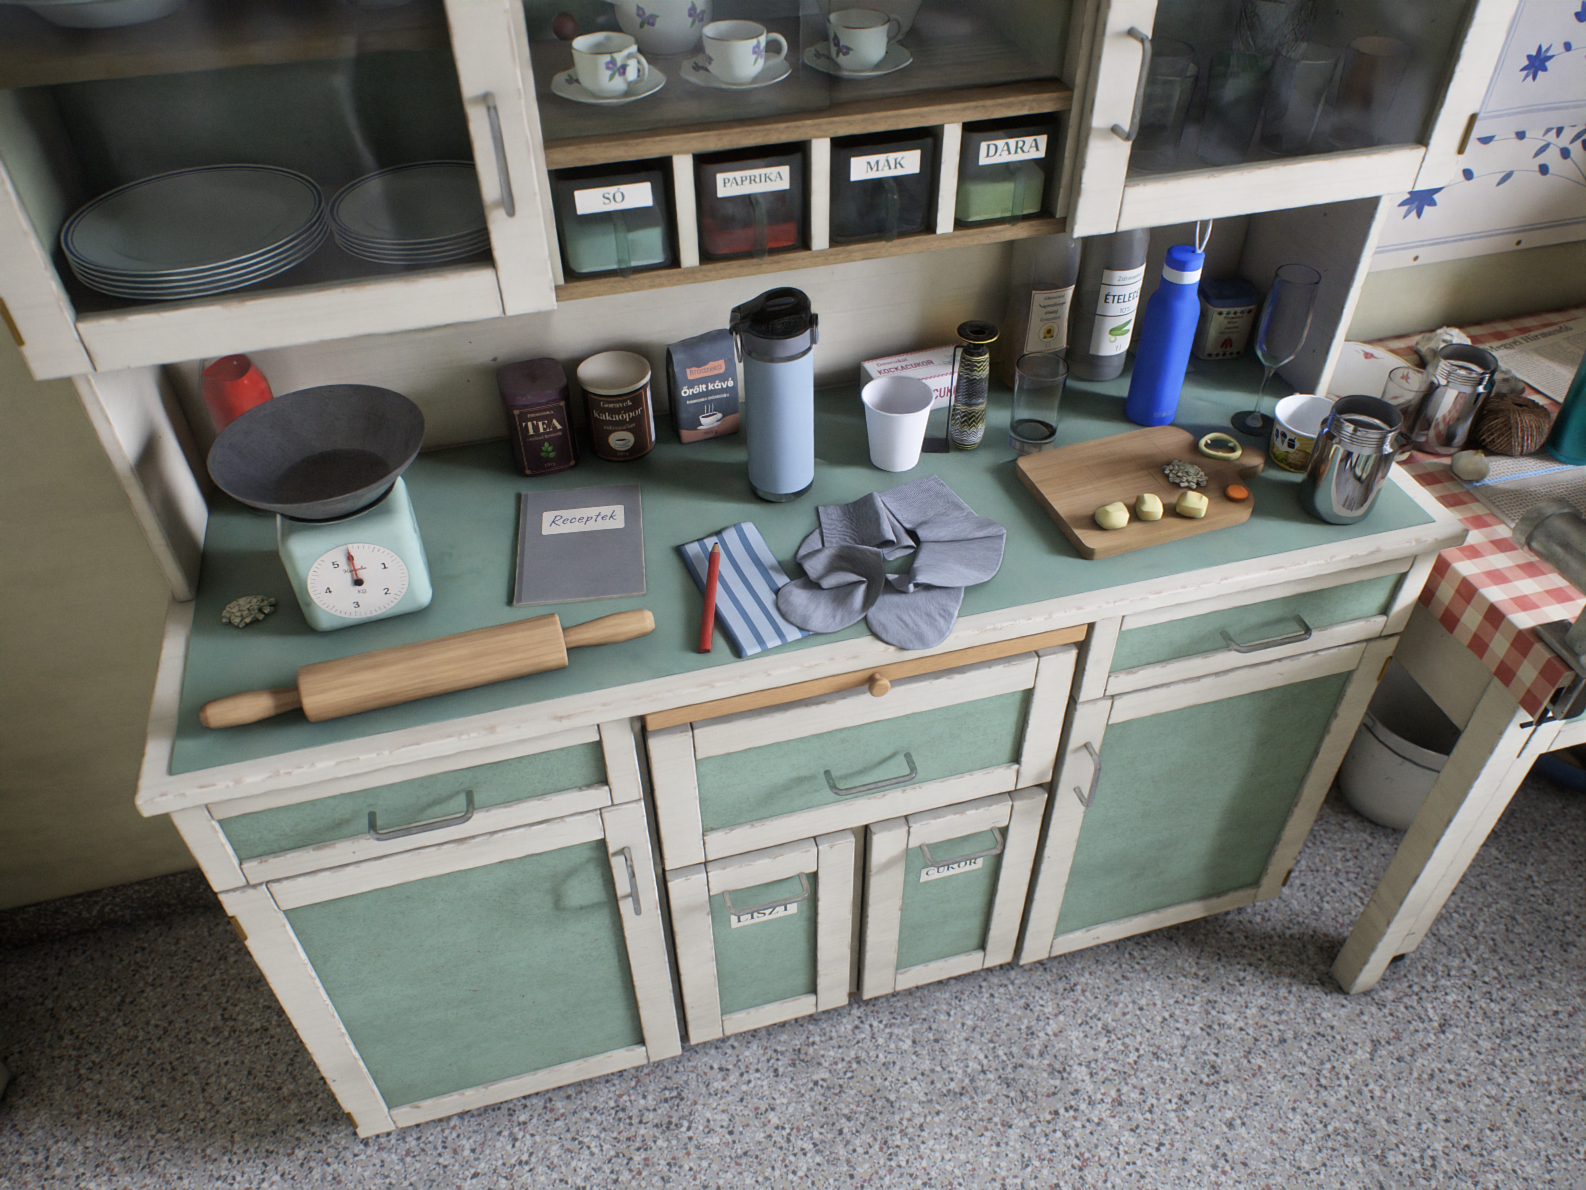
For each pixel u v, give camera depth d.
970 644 1.300
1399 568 1.444
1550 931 1.987
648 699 1.222
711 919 1.553
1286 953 1.960
